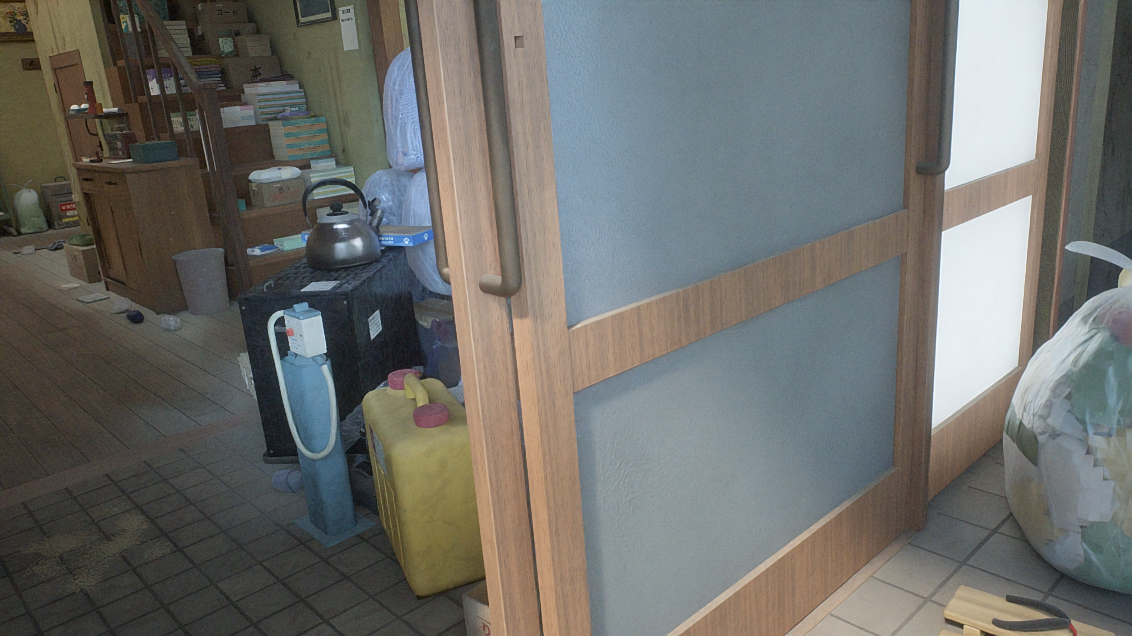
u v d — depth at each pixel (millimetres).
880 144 1426
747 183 1185
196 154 4482
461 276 910
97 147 5147
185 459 2359
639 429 1109
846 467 1533
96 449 2477
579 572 1053
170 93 4577
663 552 1190
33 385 3098
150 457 2391
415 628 1553
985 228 1843
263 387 2237
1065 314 2171
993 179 1802
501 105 832
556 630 1047
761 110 1180
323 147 4726
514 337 970
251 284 4032
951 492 1870
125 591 1745
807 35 1227
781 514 1399
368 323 2276
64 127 5681
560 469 1000
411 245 2546
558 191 944
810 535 1453
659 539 1178
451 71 852
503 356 960
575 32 923
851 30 1306
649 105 1022
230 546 1886
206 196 4328
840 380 1464
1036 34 1863
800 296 1309
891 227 1478
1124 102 2553
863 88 1359
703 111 1094
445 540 1614
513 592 1033
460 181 881
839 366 1453
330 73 4583
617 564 1123
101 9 4564
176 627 1613
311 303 2156
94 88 4959
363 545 1847
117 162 4061
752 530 1345
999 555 1631
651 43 1007
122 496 2168
